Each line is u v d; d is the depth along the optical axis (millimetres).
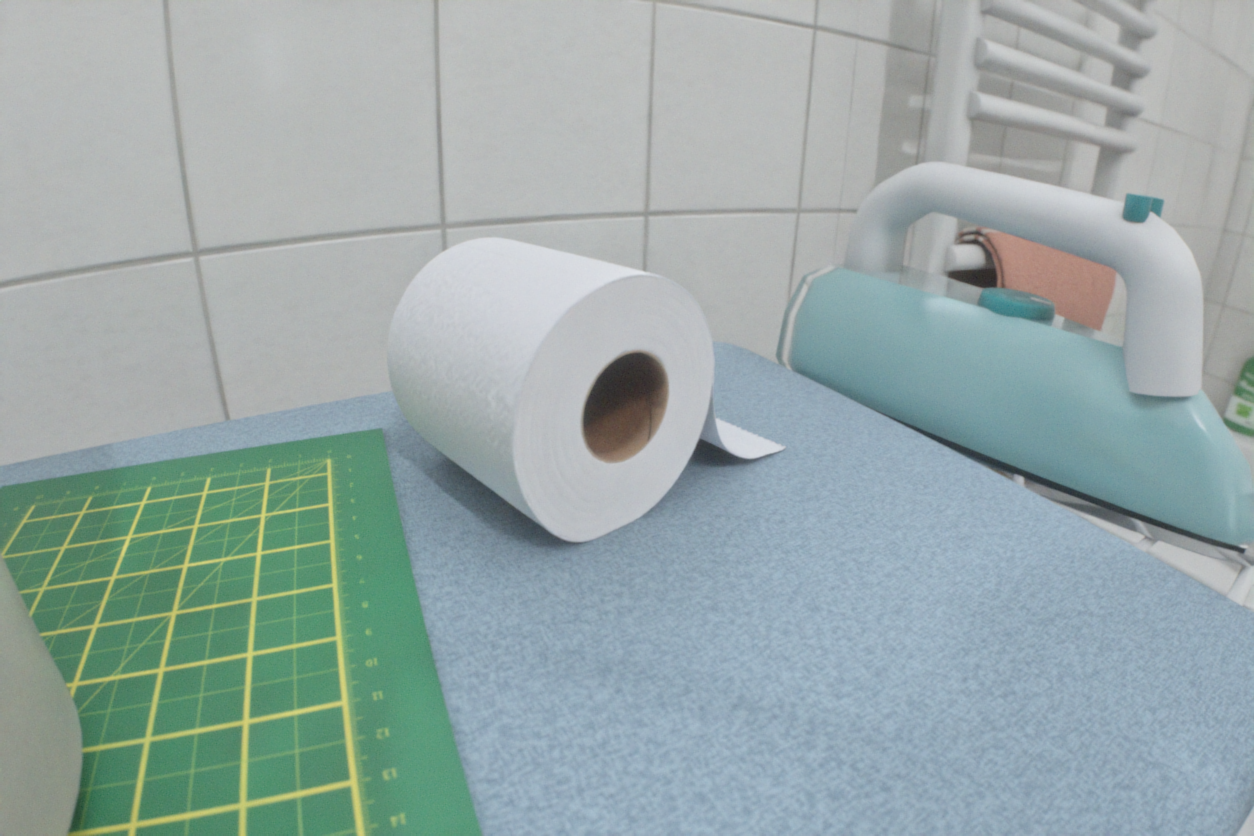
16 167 276
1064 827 128
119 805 122
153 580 193
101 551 204
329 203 370
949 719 160
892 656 182
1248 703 155
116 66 283
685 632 191
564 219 449
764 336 583
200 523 224
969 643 186
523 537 232
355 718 153
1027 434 303
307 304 387
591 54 409
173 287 343
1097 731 152
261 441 291
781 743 155
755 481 272
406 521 238
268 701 155
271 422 309
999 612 198
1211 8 790
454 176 401
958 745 152
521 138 411
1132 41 574
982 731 156
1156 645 180
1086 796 135
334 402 333
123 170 306
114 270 323
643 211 476
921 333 343
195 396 373
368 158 371
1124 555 225
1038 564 221
